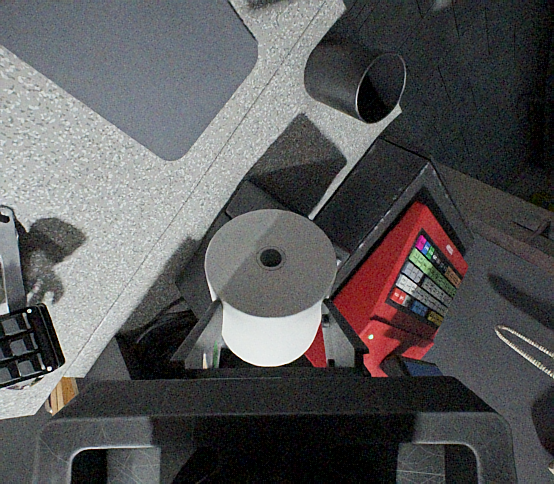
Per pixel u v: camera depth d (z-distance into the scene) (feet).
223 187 1.605
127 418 0.251
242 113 1.457
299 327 0.615
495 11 6.548
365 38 5.284
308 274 0.602
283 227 0.658
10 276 1.186
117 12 1.046
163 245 1.598
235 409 0.259
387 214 1.814
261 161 1.644
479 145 8.962
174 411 0.257
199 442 0.253
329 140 1.810
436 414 0.252
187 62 1.222
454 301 3.030
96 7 1.018
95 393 0.286
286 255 0.623
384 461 0.301
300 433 0.252
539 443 2.497
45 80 1.050
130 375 1.563
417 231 1.804
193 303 1.590
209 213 1.641
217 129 1.434
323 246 0.635
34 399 1.675
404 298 1.943
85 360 1.714
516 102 8.775
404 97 6.460
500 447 0.253
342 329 0.424
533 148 10.868
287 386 0.294
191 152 1.426
